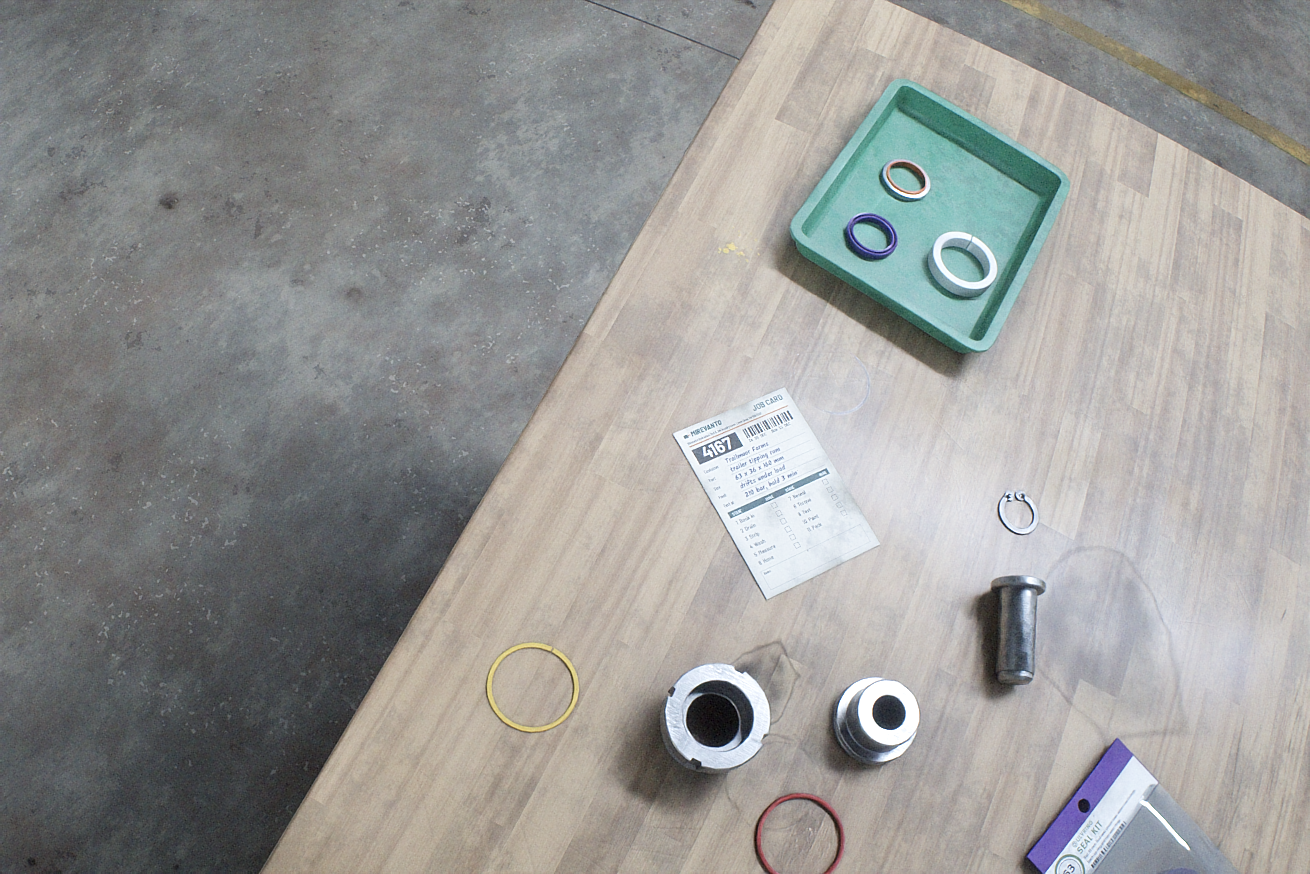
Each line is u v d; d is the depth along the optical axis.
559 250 1.930
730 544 0.777
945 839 0.684
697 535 0.780
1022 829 0.685
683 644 0.746
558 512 0.788
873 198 0.906
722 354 0.843
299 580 1.676
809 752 0.713
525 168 2.011
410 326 1.864
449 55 2.141
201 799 1.535
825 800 0.699
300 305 1.885
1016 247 0.886
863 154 0.925
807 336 0.850
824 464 0.801
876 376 0.835
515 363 1.832
